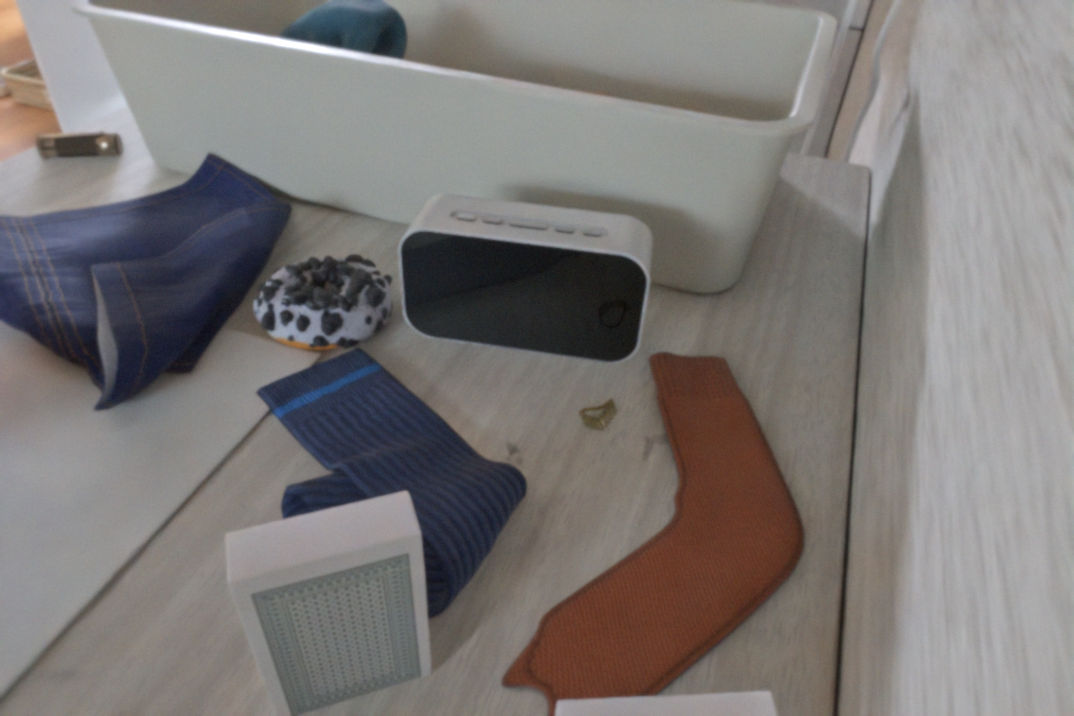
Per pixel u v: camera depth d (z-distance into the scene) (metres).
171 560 0.340
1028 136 0.259
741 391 0.439
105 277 0.484
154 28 0.530
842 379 0.460
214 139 0.591
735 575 0.339
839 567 0.353
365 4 0.631
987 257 0.268
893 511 0.302
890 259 0.471
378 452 0.380
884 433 0.356
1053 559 0.161
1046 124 0.244
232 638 0.312
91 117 1.503
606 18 0.690
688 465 0.391
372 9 0.621
